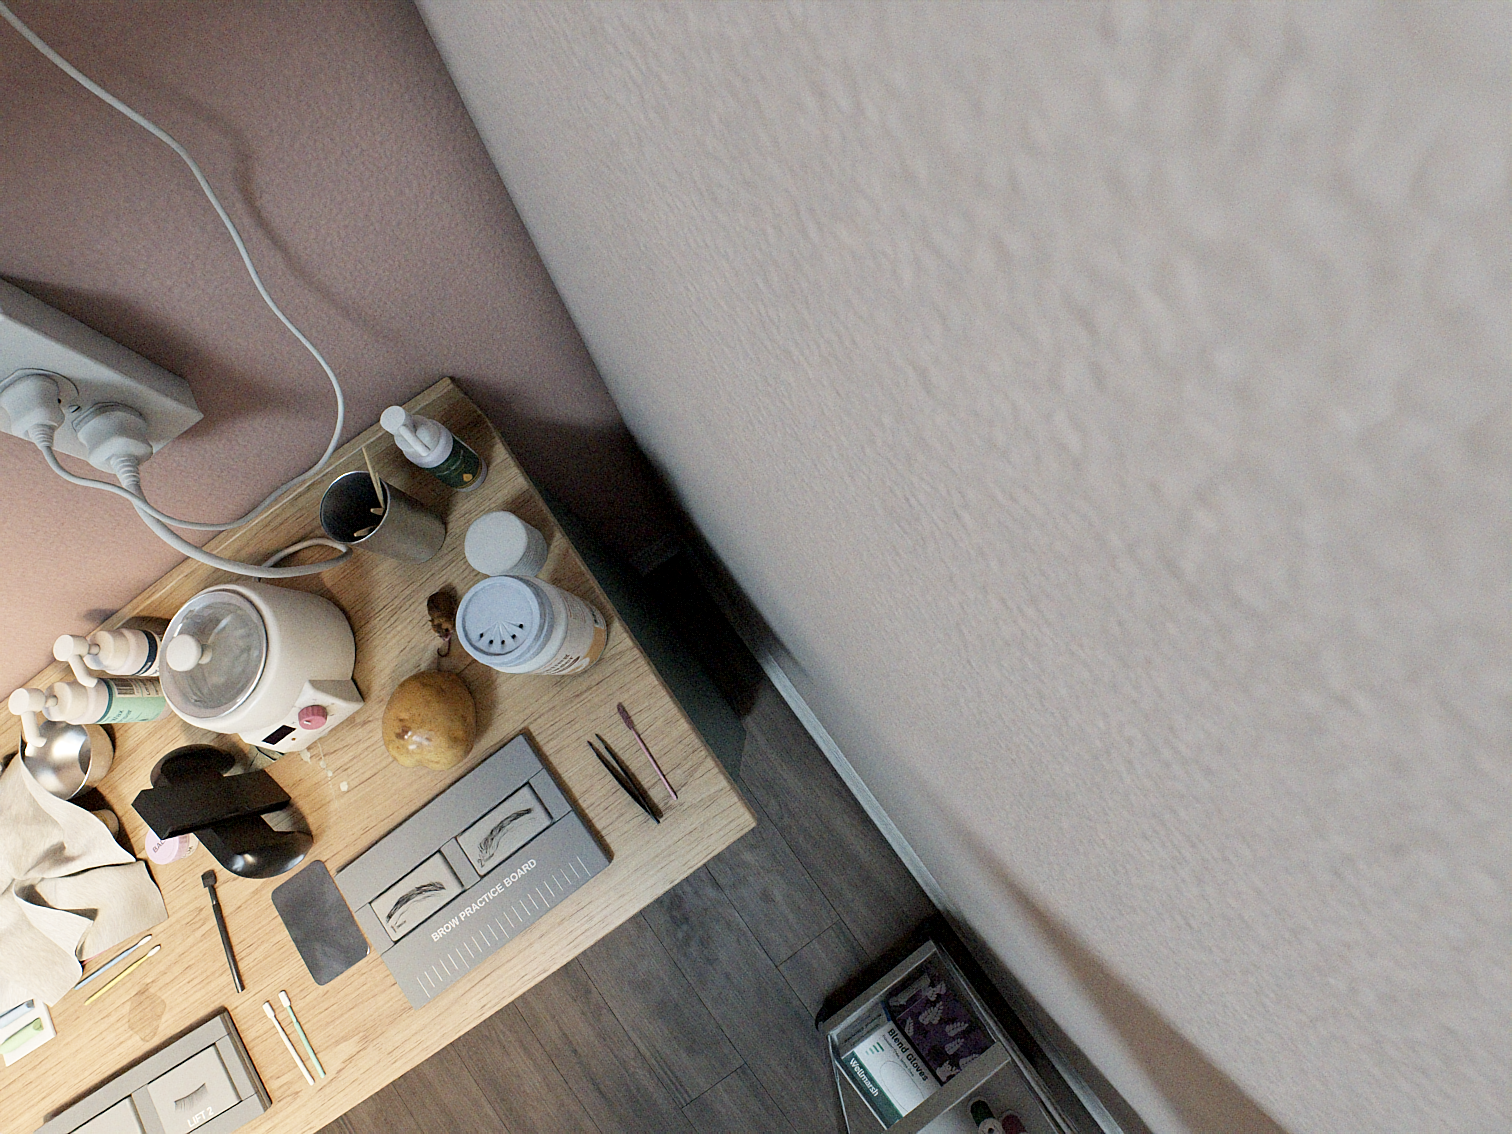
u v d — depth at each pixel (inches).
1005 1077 28.86
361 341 15.68
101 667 15.41
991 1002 44.35
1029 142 2.06
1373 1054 3.53
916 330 3.49
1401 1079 3.39
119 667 15.94
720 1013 44.22
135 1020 16.42
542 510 20.31
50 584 14.61
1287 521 2.08
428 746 16.16
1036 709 5.51
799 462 7.36
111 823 17.52
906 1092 37.69
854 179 3.07
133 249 10.08
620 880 17.73
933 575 5.76
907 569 6.32
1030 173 2.15
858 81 2.57
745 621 47.44
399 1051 16.49
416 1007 16.46
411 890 17.08
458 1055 43.21
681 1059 43.42
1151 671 3.48
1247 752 3.08
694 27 3.34
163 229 10.18
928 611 6.57
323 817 18.02
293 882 17.49
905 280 3.27
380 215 13.05
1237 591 2.51
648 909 45.95
